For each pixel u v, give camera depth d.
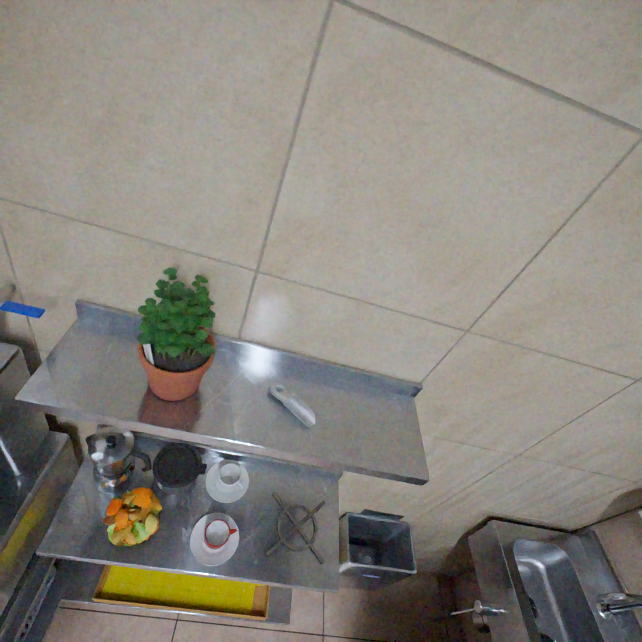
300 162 0.488
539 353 0.723
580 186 0.494
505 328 0.680
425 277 0.609
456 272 0.599
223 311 0.684
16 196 0.541
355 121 0.451
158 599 1.158
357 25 0.387
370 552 1.576
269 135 0.467
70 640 1.346
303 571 0.935
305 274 0.616
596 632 1.134
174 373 0.555
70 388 0.594
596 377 0.764
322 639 1.581
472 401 0.843
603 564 1.237
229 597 1.218
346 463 0.656
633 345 0.695
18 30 0.403
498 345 0.712
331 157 0.482
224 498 0.985
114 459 0.813
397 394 0.815
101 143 0.483
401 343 0.721
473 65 0.407
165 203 0.538
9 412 0.710
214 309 0.681
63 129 0.473
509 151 0.467
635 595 1.029
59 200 0.542
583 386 0.787
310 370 0.772
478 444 0.976
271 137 0.468
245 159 0.489
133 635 1.407
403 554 1.371
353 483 1.183
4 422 0.703
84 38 0.405
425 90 0.425
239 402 0.675
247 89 0.433
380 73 0.416
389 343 0.723
